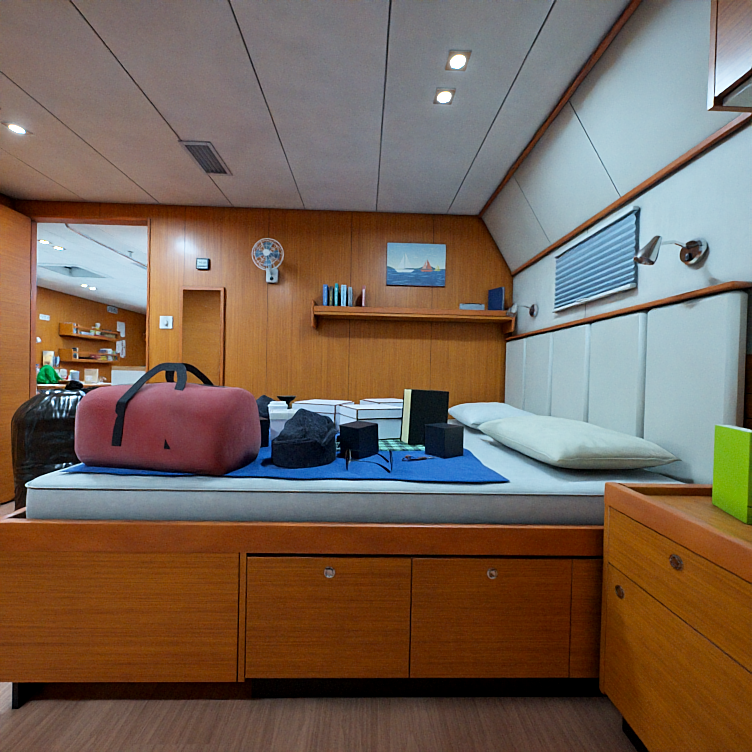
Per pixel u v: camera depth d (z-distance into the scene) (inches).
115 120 62.89
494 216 90.79
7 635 34.90
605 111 50.96
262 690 37.64
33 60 50.91
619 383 52.92
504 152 69.48
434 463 45.80
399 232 96.55
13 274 89.52
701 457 39.84
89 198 92.18
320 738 33.62
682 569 26.74
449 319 93.27
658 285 48.88
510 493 37.44
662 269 48.27
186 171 78.61
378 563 35.79
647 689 29.74
